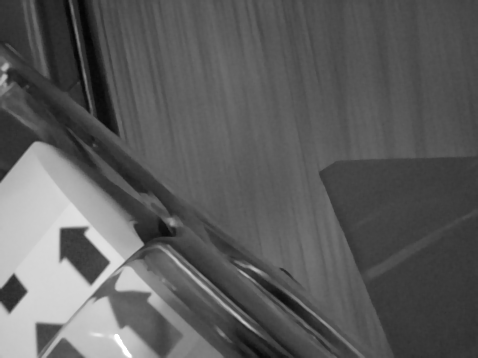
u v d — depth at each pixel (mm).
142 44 415
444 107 413
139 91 417
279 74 415
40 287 85
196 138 417
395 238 60
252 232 419
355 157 415
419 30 412
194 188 418
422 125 414
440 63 412
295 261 419
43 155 99
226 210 418
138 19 415
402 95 413
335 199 75
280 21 413
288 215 418
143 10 415
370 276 57
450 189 62
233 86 415
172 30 415
